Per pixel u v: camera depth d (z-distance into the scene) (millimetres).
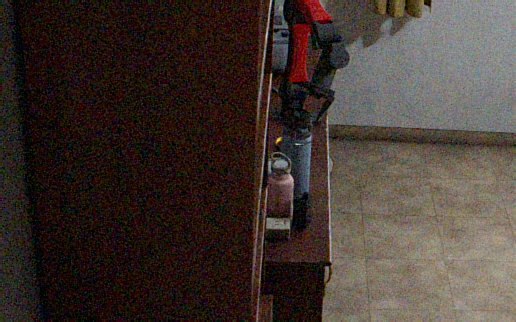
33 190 1373
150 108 1300
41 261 1433
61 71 1257
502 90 4504
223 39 1271
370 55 4328
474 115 4542
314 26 2716
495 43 4391
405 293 3528
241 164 1359
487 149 4580
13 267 1278
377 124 4489
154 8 1238
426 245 3817
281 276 2485
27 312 1357
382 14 4025
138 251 1399
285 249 2490
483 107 4530
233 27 1266
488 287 3625
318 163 2894
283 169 2526
